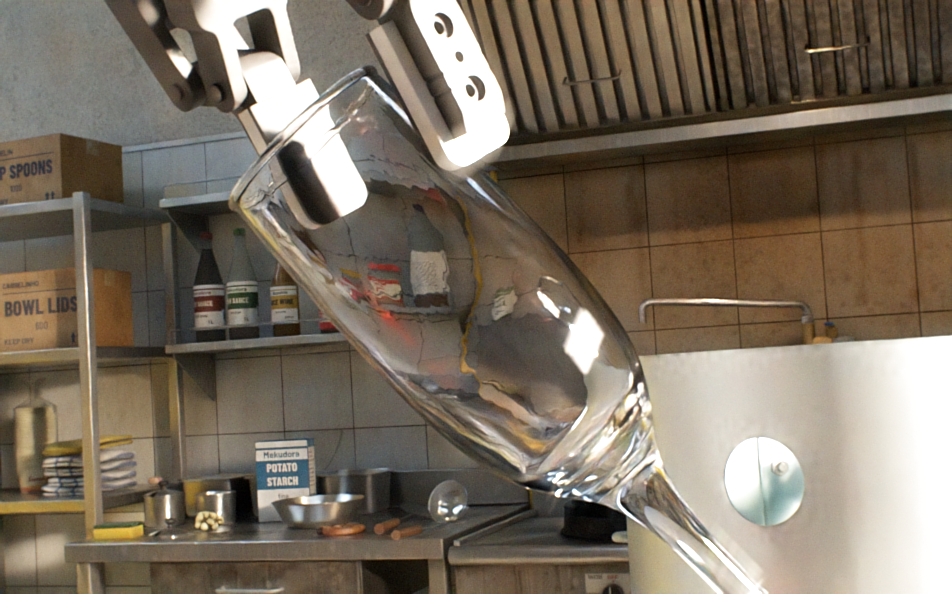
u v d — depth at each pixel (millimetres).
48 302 3231
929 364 387
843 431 392
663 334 3098
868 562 388
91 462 3075
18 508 3141
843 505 392
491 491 3195
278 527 2956
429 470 3251
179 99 361
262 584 2747
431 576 2623
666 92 2970
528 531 2775
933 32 2766
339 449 3367
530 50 2974
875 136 2955
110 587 3579
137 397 3574
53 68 3708
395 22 299
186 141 3547
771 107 2914
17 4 3758
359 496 2995
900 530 386
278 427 3427
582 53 2949
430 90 302
